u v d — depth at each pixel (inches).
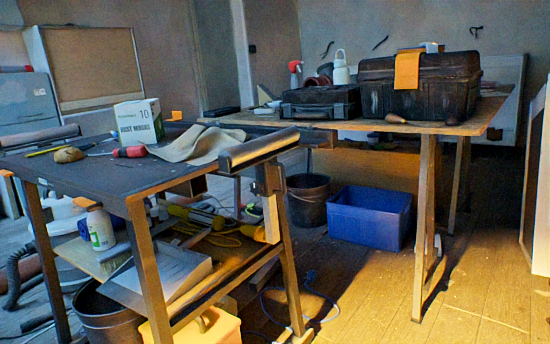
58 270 62.54
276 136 32.85
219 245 44.35
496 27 125.63
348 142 93.63
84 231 48.10
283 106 55.64
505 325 50.02
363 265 67.14
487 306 53.72
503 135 124.20
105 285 38.05
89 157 39.35
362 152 84.11
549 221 48.46
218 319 43.81
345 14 158.10
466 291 57.44
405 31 144.69
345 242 76.01
